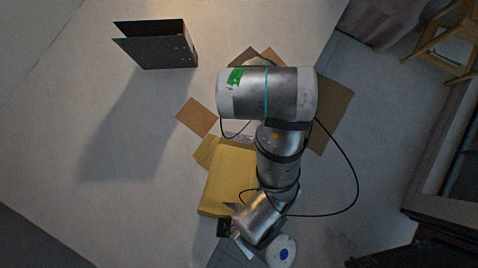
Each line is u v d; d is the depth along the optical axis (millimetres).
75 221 1104
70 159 1154
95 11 1295
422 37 1832
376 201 1778
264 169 530
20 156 1161
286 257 632
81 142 1168
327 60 1979
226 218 796
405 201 1763
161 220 1099
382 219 1755
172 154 1152
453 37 1795
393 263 1458
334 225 1752
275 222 649
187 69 1227
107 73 1230
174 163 1144
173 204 1111
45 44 1237
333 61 1977
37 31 1171
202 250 1074
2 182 1140
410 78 1942
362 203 1776
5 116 1198
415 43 1995
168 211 1105
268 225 632
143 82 1218
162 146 1159
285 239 636
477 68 1823
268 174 533
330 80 1937
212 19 1275
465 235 1331
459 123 1752
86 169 1145
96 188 1128
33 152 1163
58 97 1211
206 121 1175
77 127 1182
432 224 1548
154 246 1079
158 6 1295
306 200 1786
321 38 1247
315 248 1727
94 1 1306
